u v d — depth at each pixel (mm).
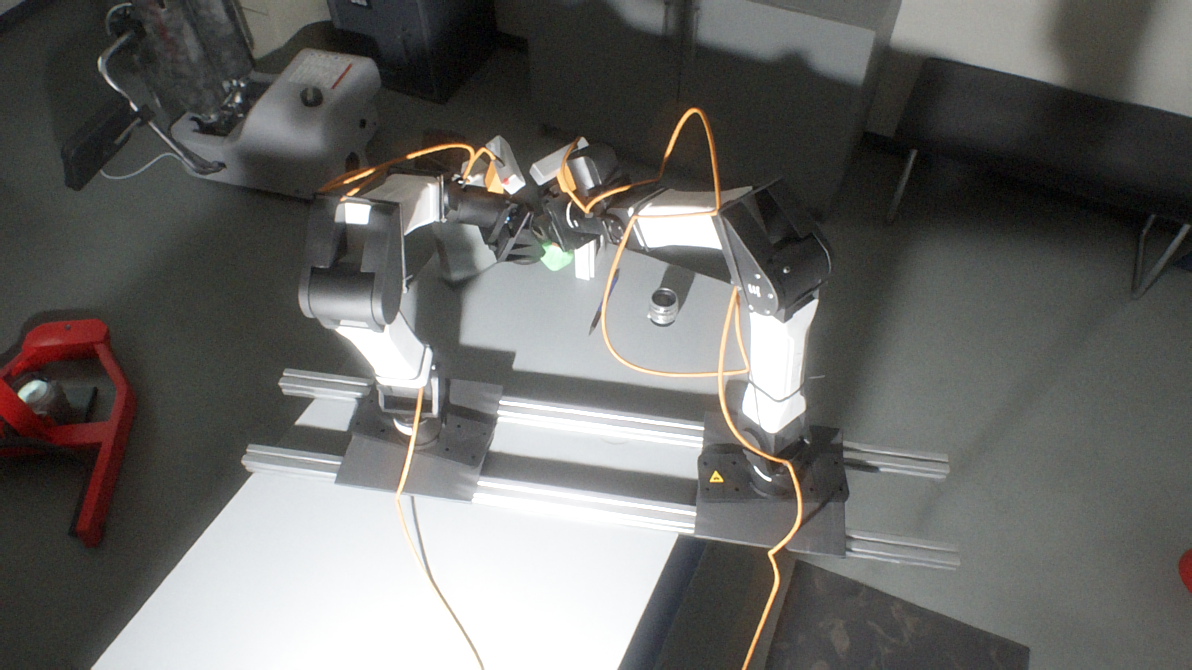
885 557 1115
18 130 3263
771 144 2718
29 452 2282
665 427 1241
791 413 1042
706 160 2887
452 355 1361
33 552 2172
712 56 2584
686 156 2914
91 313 2675
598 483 1213
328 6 3212
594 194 1115
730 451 1201
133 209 2974
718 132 2779
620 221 1072
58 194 3029
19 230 2916
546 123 3104
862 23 2320
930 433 2353
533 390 1316
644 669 1672
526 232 1241
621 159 3103
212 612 1104
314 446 1259
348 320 907
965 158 2491
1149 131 2478
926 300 2657
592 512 1154
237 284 2744
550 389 1317
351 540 1164
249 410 2436
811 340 2564
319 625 1091
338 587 1122
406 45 3175
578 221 1184
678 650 1992
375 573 1134
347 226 921
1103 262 2746
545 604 1103
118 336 2615
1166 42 2435
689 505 1189
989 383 2455
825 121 2568
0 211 2978
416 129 3231
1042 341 2548
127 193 3027
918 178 3014
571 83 2914
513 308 1422
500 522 1177
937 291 2679
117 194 3025
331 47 3455
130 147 3189
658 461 1234
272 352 2567
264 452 1219
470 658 1062
